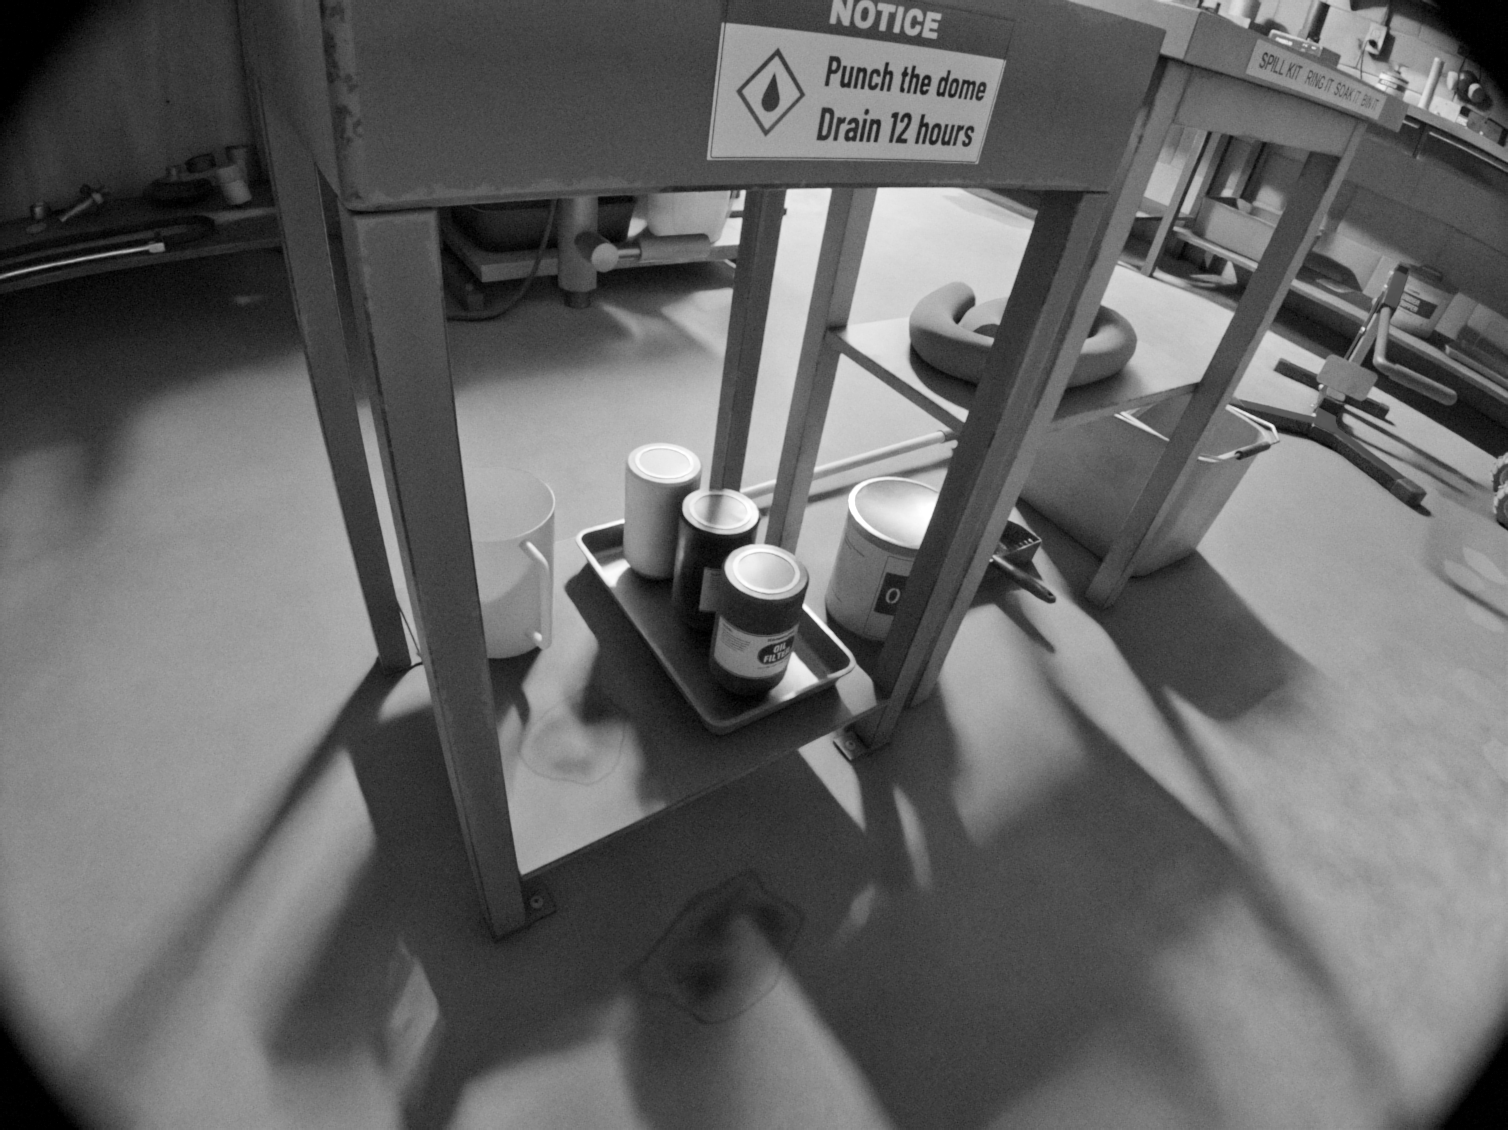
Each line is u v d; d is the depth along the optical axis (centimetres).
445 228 198.8
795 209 292.1
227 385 145.2
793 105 37.5
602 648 92.2
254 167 189.1
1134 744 107.1
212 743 86.2
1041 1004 77.3
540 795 76.1
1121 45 47.1
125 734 84.7
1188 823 97.6
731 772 81.4
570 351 174.4
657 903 80.6
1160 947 83.6
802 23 34.9
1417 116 200.7
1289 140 71.8
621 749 81.6
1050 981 79.3
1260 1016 78.1
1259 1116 69.5
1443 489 193.0
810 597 121.4
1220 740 109.9
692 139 35.8
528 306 190.3
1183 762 105.7
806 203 301.4
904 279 246.1
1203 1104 70.3
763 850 87.1
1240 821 98.8
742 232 90.9
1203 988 80.2
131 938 67.7
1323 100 65.3
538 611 87.0
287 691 93.6
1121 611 130.0
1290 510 167.5
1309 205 85.6
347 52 25.9
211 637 98.0
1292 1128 68.5
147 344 153.9
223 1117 58.0
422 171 30.1
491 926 72.8
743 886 83.5
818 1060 70.6
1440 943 86.5
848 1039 72.5
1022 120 46.6
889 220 299.7
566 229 45.6
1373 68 246.6
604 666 90.1
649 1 30.7
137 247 142.0
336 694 94.6
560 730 82.4
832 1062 70.6
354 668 98.1
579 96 31.7
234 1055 62.2
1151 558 134.9
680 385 169.3
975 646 118.2
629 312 195.6
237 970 67.9
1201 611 133.3
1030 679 114.3
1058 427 89.1
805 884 84.6
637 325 190.2
